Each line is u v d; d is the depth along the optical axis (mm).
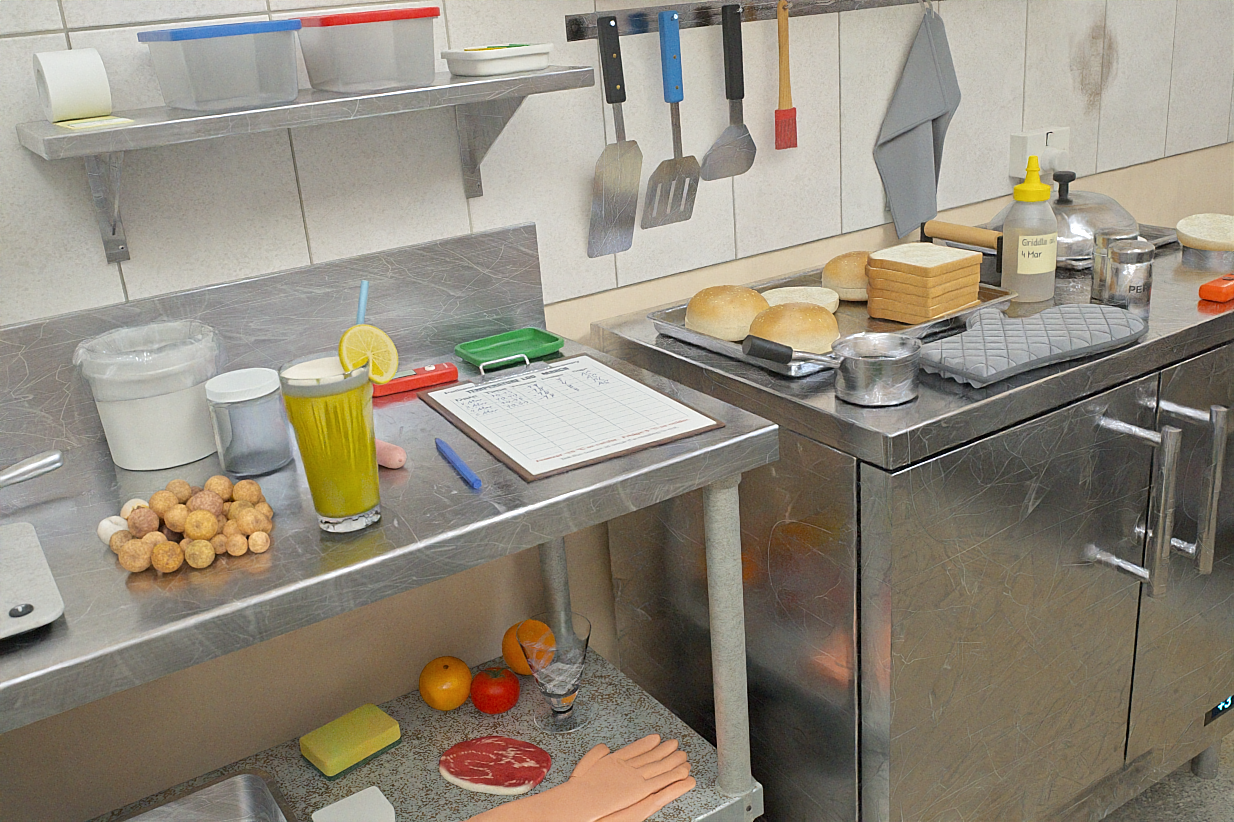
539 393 1326
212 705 1482
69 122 1135
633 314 1625
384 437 1247
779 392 1283
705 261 1726
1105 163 2184
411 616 1611
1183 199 2363
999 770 1403
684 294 1729
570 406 1277
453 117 1453
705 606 1529
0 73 1175
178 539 1044
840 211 1849
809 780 1421
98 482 1189
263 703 1521
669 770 1386
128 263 1288
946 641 1279
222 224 1332
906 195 1869
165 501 1032
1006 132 2013
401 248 1445
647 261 1669
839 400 1244
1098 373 1308
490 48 1314
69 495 1162
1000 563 1297
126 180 1265
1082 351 1287
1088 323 1339
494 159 1498
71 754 1398
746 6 1651
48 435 1273
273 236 1368
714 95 1660
